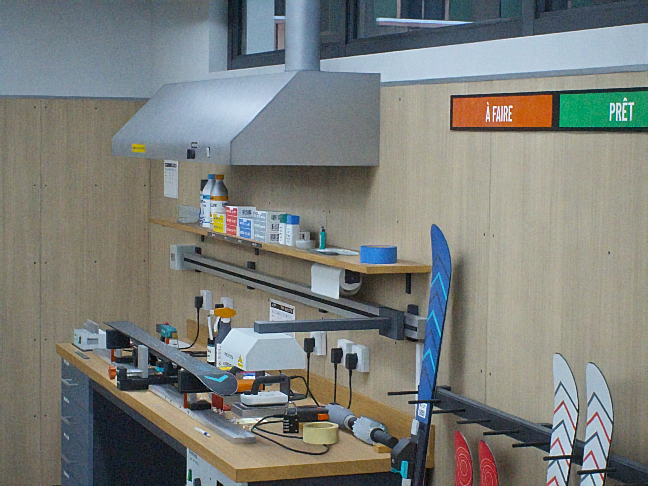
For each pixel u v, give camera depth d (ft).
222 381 15.630
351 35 17.202
